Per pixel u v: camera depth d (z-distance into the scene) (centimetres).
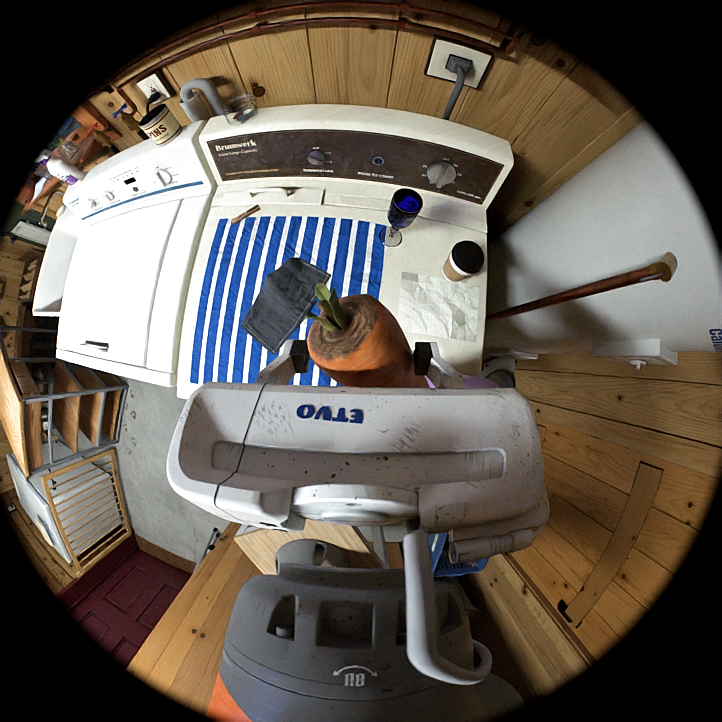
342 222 53.2
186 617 57.1
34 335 125.7
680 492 25.6
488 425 12.4
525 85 24.8
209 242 52.8
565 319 51.1
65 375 94.9
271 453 11.9
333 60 30.1
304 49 25.8
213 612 66.6
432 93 38.1
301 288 52.9
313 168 48.8
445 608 6.0
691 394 29.4
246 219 52.7
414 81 35.1
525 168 55.7
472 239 53.9
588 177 28.6
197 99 32.7
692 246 10.1
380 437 12.2
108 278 51.9
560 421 97.0
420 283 53.9
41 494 65.5
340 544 67.6
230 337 53.4
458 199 52.5
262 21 14.3
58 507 73.1
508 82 26.3
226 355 53.5
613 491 58.0
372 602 5.6
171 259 52.7
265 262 53.2
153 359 53.3
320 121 36.5
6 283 65.6
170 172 43.9
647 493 40.1
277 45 23.3
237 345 53.5
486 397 13.5
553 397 106.7
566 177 50.5
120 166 35.6
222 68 26.9
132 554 132.9
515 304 68.1
